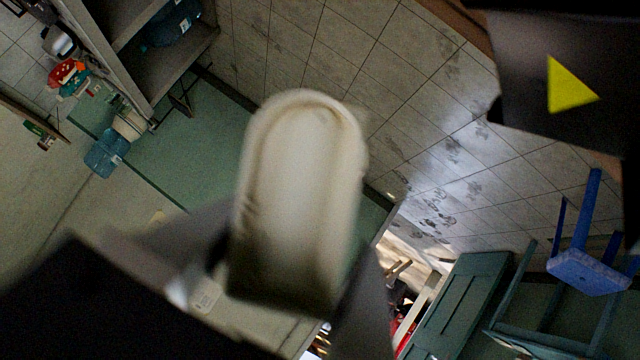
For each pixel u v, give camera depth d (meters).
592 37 0.164
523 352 1.837
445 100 1.703
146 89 2.251
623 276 1.195
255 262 0.121
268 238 0.120
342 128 0.116
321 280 0.119
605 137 0.212
